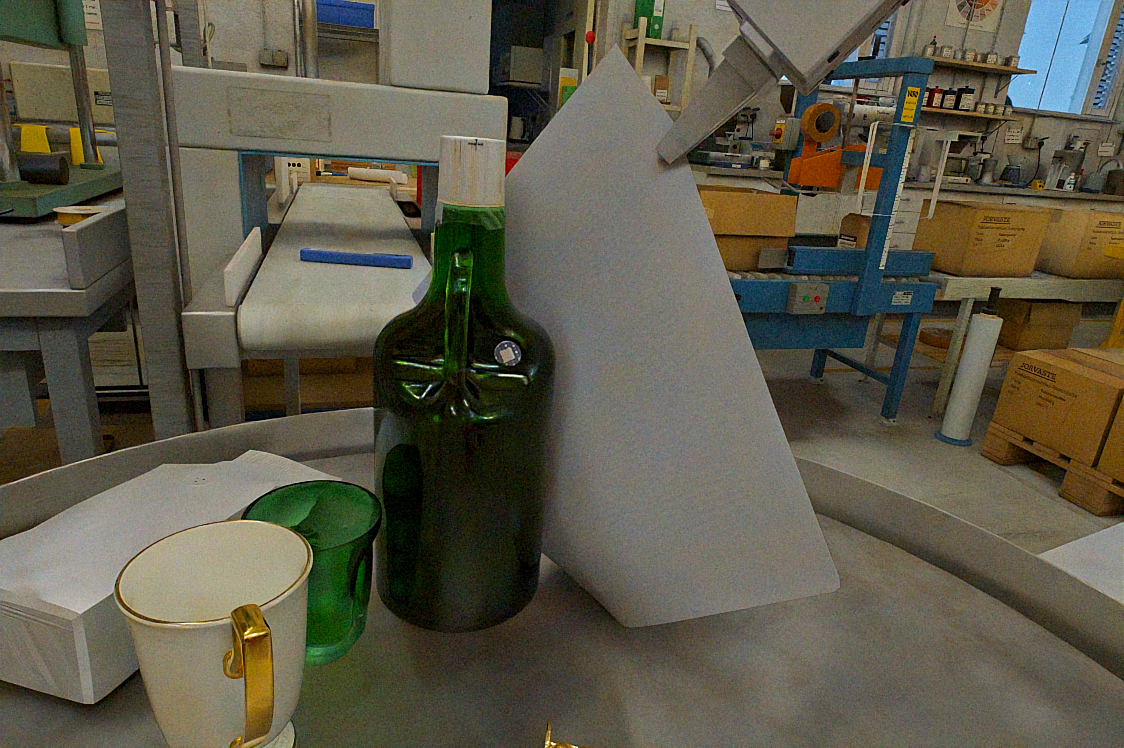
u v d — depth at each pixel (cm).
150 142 69.8
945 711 45.3
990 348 268.9
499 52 632.0
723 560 38.3
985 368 271.7
